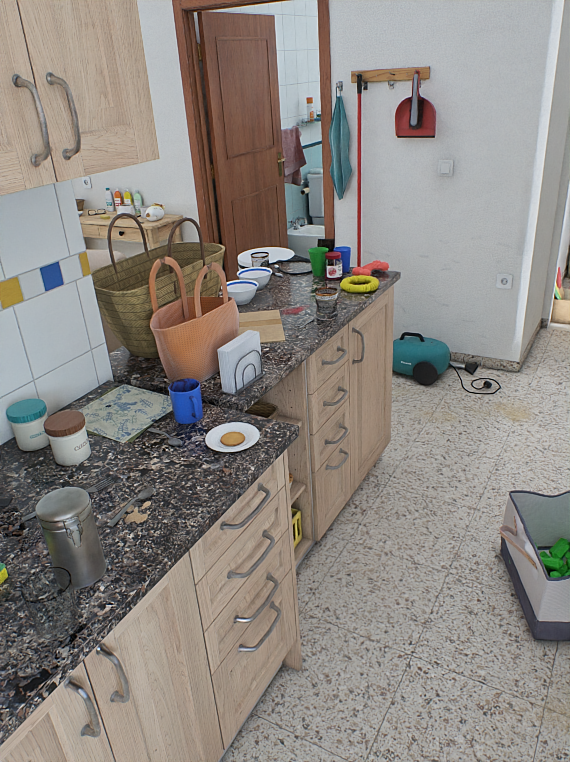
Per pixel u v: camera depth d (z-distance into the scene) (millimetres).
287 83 5115
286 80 5094
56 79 1084
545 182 3257
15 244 1458
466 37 3029
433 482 2760
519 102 3038
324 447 2222
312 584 2264
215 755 1533
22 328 1517
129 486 1334
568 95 3427
